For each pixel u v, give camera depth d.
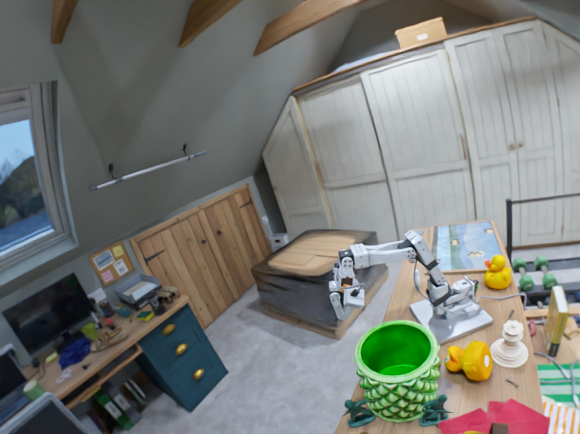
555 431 0.431
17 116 0.792
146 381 1.783
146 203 1.886
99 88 0.986
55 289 1.258
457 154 1.961
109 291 1.710
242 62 1.675
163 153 1.691
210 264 2.568
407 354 0.475
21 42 0.569
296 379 1.552
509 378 0.357
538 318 0.829
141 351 1.261
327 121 2.486
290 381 1.548
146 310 1.507
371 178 2.477
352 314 1.911
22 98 0.755
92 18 0.733
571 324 0.713
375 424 0.389
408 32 1.848
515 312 0.491
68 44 0.727
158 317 1.381
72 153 1.077
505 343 0.401
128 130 1.308
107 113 1.116
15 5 0.472
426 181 2.191
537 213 1.718
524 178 1.692
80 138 1.068
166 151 1.704
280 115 2.675
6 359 0.859
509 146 1.679
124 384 1.633
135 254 1.929
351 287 0.451
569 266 0.969
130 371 1.709
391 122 2.156
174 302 1.523
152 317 1.397
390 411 0.372
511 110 1.573
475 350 0.383
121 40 0.909
